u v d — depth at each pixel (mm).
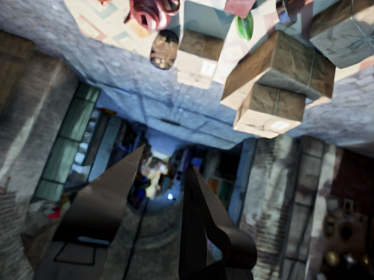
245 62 522
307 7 342
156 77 2463
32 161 2732
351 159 3091
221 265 88
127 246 7494
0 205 2383
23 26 2081
